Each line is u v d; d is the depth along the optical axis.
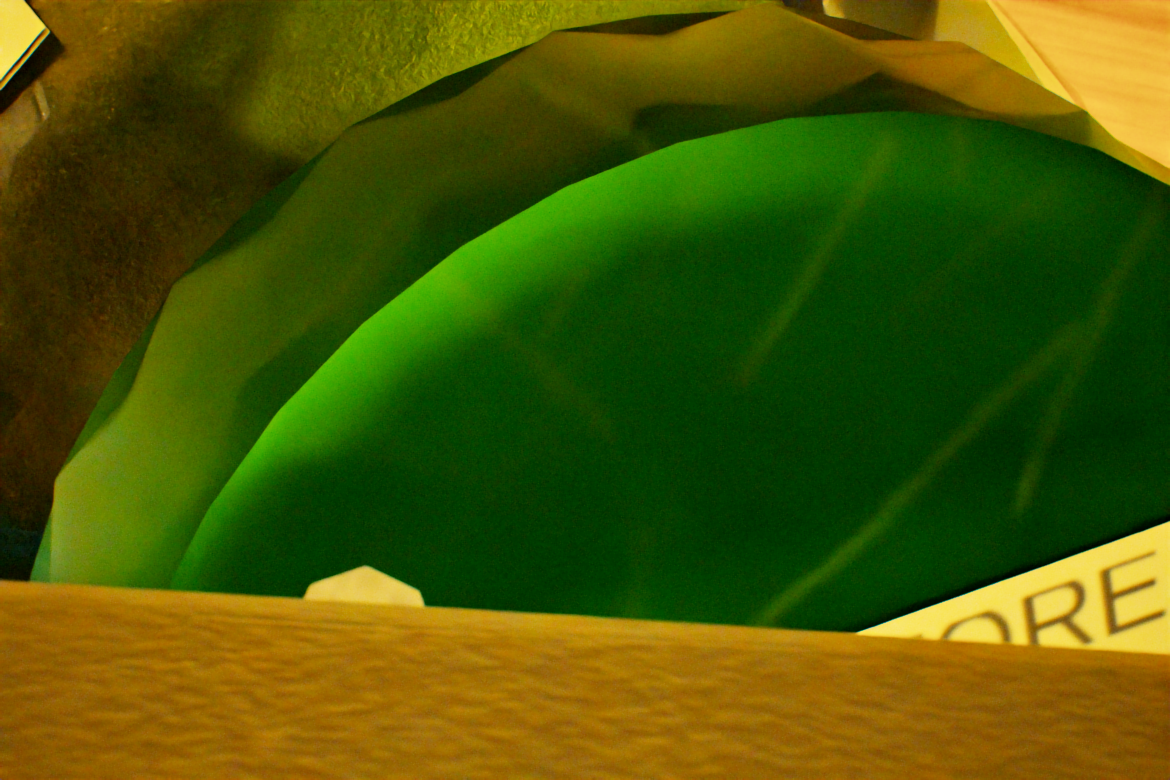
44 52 0.167
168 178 0.172
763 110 0.116
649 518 0.118
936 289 0.119
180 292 0.122
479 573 0.116
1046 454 0.123
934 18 0.165
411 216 0.114
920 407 0.120
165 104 0.171
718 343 0.117
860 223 0.117
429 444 0.114
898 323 0.119
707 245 0.115
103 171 0.171
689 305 0.116
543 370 0.115
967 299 0.119
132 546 0.116
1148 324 0.123
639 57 0.122
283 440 0.113
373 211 0.117
